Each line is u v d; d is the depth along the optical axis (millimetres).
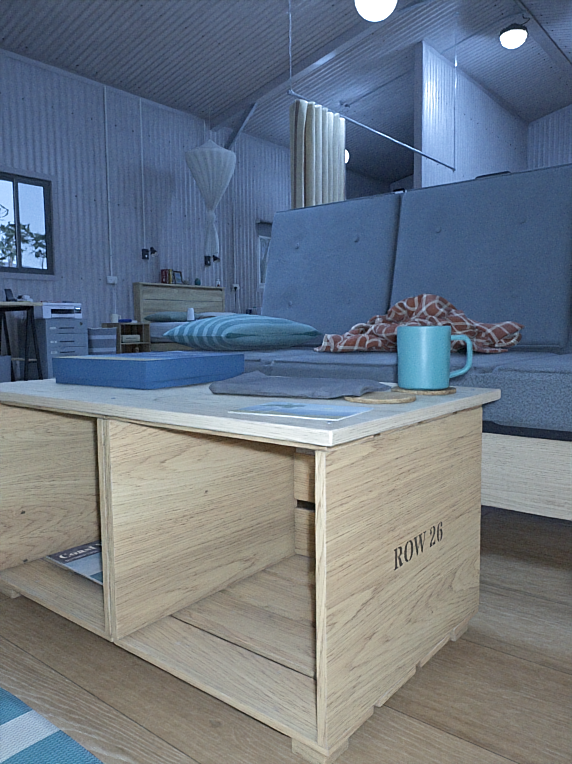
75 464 1290
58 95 6189
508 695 832
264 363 1693
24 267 6041
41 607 1110
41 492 1233
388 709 804
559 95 9018
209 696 837
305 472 1207
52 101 6142
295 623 956
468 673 885
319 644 665
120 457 898
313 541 1208
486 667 900
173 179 7408
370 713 742
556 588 1165
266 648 882
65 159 6292
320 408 758
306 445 659
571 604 1098
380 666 756
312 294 2391
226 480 1076
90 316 6610
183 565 1006
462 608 954
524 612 1070
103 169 6647
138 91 6867
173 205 7433
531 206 1904
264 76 7055
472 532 971
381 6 4294
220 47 6347
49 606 1035
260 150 8591
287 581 1113
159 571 966
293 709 741
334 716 679
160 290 7160
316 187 4621
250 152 8433
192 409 777
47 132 6122
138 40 5995
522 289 1888
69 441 1277
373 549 729
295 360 1616
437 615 882
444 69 7353
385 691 769
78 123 6379
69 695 843
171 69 6584
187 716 795
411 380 920
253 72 6907
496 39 7176
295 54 6718
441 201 2099
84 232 6495
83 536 1314
